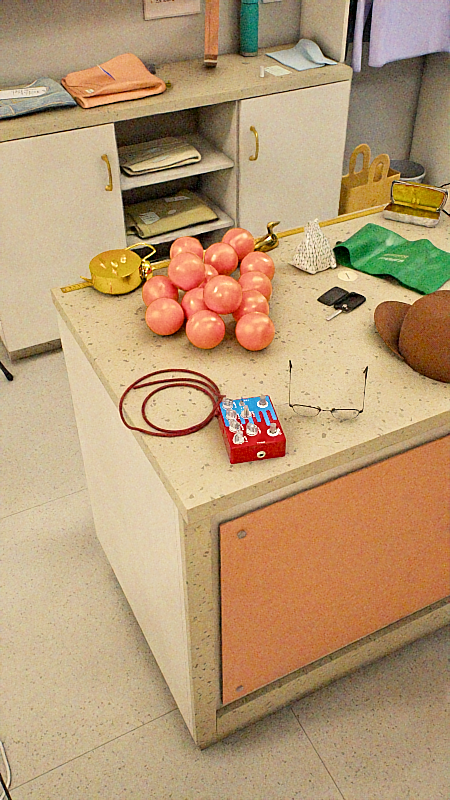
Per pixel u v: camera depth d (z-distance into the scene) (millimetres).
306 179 2981
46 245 2630
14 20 2528
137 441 1323
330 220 1882
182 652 1526
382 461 1388
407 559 1658
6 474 2462
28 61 2620
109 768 1751
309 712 1850
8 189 2455
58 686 1903
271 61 2853
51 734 1811
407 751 1780
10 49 2573
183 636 1469
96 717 1842
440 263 1713
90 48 2689
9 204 2485
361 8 2752
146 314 1476
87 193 2588
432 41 2978
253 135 2756
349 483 1375
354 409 1296
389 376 1409
